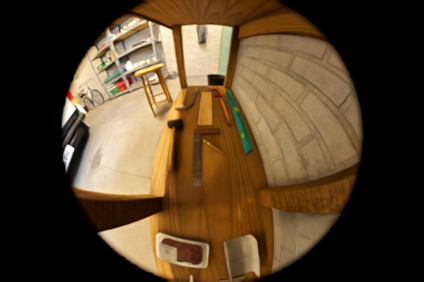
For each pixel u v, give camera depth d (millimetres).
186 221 212
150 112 871
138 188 405
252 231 184
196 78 1565
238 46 442
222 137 444
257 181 316
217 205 260
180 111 553
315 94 107
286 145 243
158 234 141
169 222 198
